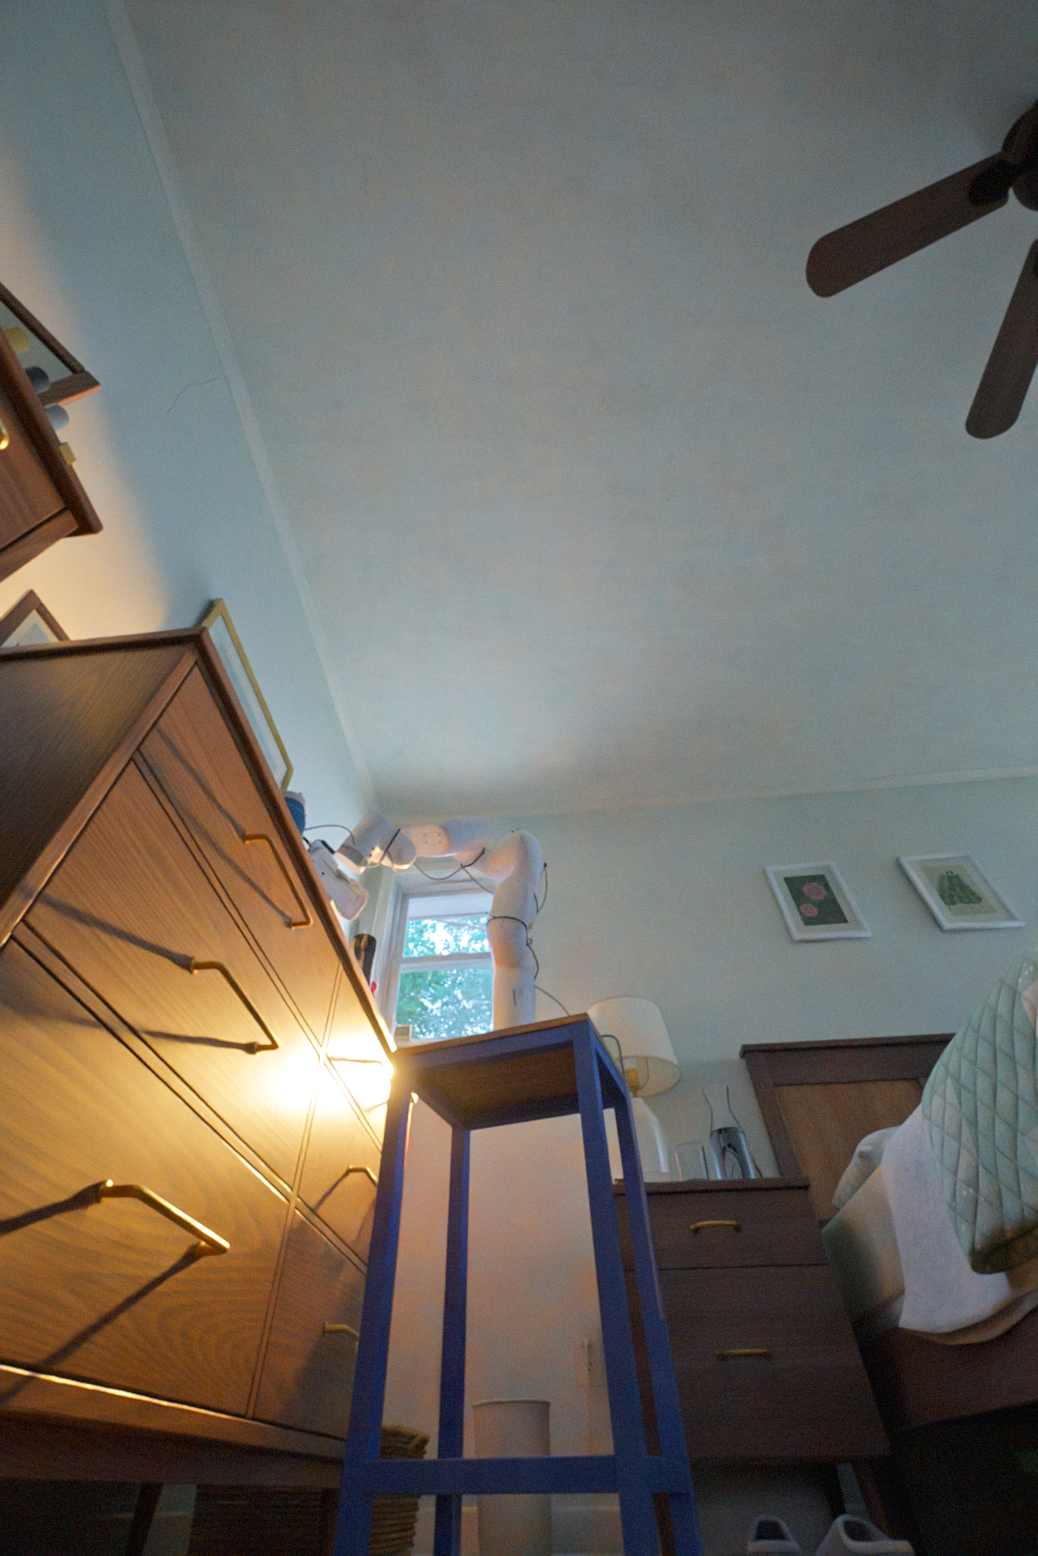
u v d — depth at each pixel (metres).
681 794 3.181
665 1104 2.126
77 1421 0.511
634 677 2.733
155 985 0.643
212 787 0.788
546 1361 1.679
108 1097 0.563
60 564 1.188
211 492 1.807
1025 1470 1.033
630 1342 0.819
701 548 2.363
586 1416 1.594
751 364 1.980
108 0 1.478
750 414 2.072
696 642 2.623
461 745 2.974
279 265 1.815
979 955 2.404
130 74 1.551
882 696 2.806
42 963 0.504
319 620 2.543
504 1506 1.331
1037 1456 1.002
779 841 2.927
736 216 1.751
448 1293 1.167
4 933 0.470
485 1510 1.344
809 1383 1.288
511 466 2.172
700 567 2.412
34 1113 0.483
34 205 1.199
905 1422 1.273
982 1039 0.932
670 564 2.403
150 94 1.588
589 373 1.993
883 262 1.615
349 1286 1.113
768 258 1.811
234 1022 0.794
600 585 2.457
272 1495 1.228
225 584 1.845
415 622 2.556
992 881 2.611
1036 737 2.963
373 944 1.546
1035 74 1.579
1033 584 2.465
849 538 2.342
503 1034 1.177
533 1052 1.151
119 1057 0.582
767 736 2.950
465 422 2.082
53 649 0.782
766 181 1.705
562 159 1.674
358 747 2.970
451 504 2.253
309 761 2.408
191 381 1.745
